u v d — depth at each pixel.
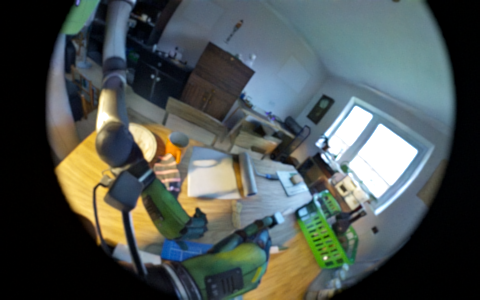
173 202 0.097
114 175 0.063
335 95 1.845
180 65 1.202
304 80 2.075
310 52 1.804
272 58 1.730
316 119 1.911
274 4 1.211
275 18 1.408
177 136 0.349
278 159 2.261
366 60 0.879
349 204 0.643
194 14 1.129
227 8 1.202
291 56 1.779
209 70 1.245
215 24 1.287
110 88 0.118
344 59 1.270
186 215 0.093
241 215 0.280
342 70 1.559
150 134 0.307
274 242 0.210
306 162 1.425
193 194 0.260
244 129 1.684
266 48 1.629
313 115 2.132
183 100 1.329
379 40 0.507
